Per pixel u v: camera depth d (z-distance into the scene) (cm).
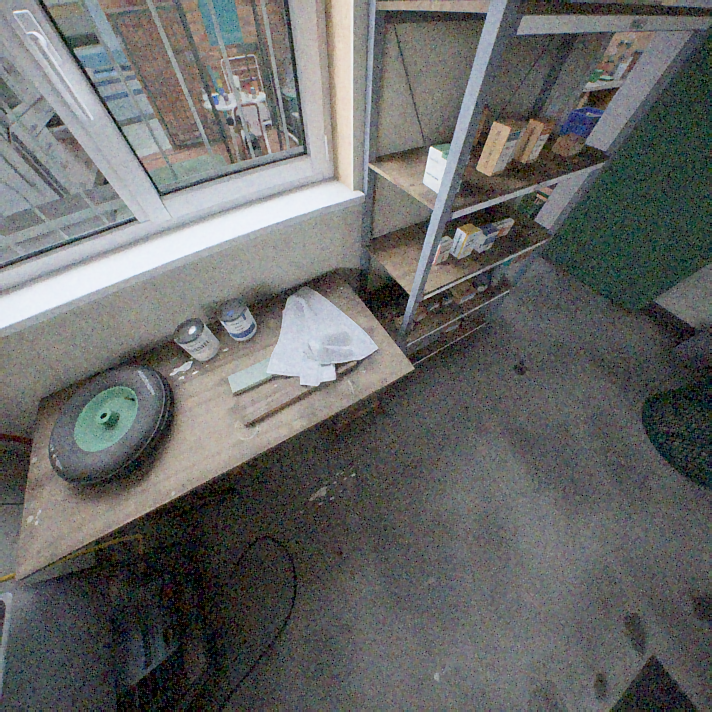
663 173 137.5
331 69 65.3
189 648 87.7
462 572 108.2
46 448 71.3
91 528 60.0
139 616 79.6
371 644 96.2
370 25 51.9
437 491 127.2
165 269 70.0
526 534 114.8
